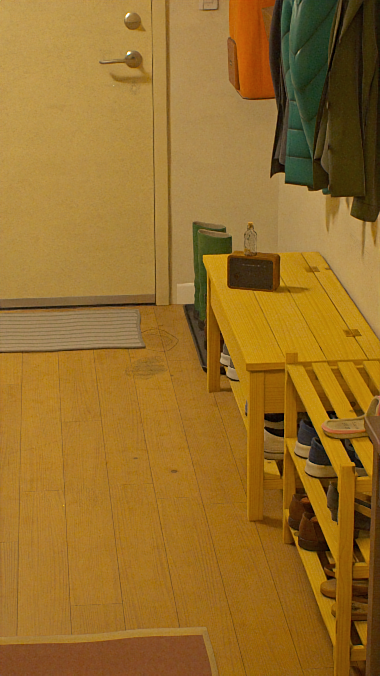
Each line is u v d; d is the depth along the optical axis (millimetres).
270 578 3847
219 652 3503
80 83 5754
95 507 4255
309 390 3691
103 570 3894
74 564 3926
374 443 2620
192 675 3394
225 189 5947
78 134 5814
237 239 6015
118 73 5757
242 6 5327
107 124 5813
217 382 5109
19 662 3454
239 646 3528
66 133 5808
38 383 5210
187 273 6038
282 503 4274
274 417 4377
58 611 3691
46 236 5926
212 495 4328
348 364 3868
